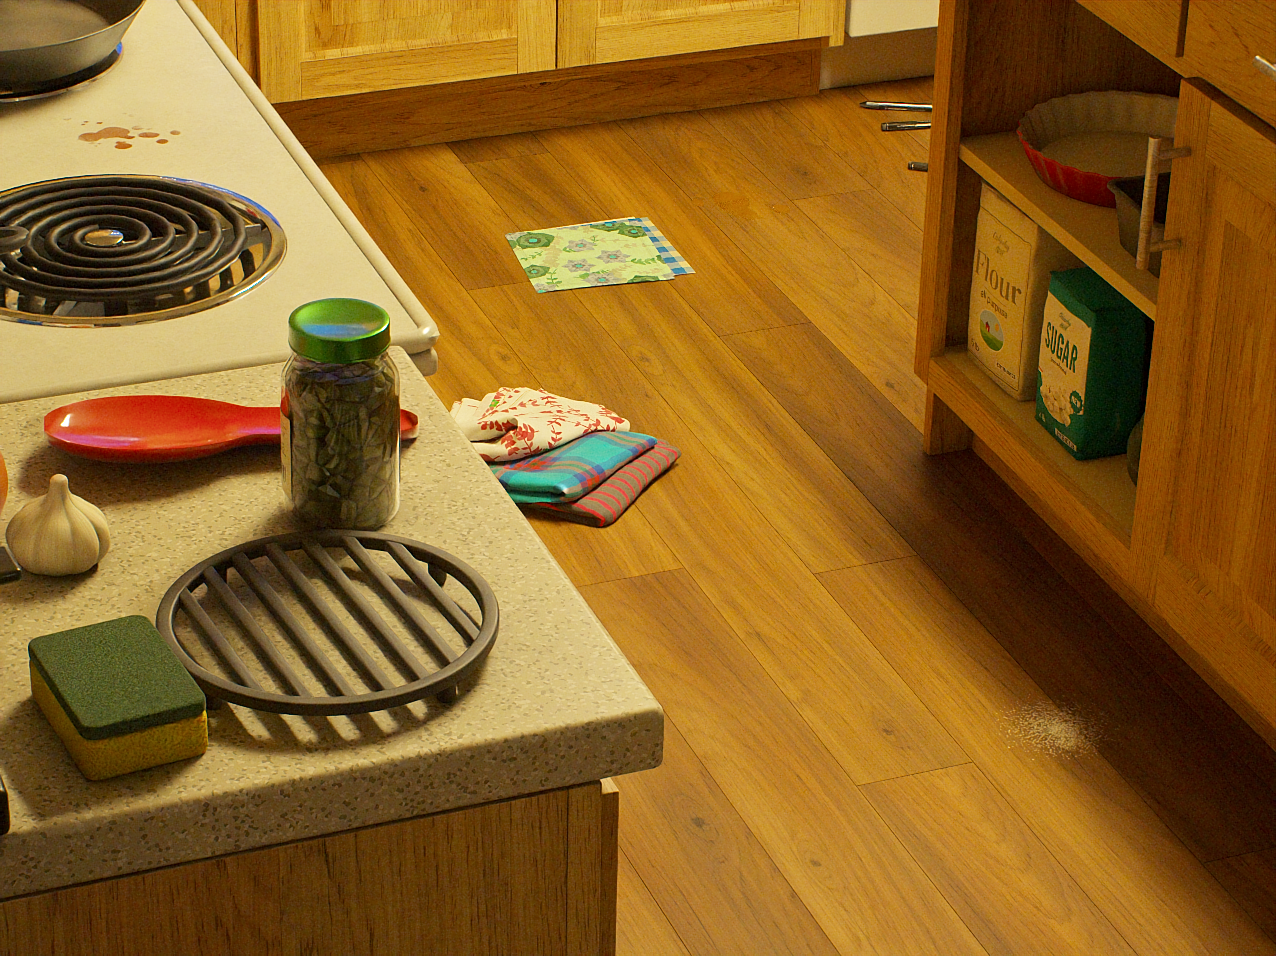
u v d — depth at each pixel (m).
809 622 3.507
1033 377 3.648
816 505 3.737
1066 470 3.522
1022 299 3.605
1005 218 3.616
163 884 1.593
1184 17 3.065
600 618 3.506
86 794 1.579
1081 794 3.227
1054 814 3.195
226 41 4.384
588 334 4.119
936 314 3.734
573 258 4.312
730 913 3.040
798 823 3.172
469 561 1.785
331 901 1.636
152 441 1.888
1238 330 3.053
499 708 1.655
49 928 1.581
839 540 3.666
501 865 1.665
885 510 3.730
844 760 3.272
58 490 1.751
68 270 2.087
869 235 4.405
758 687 3.390
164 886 1.594
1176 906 3.064
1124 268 3.355
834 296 4.233
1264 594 3.085
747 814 3.184
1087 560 3.628
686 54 4.652
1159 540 3.262
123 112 2.346
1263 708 3.119
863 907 3.053
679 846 3.134
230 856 1.601
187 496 1.843
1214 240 3.078
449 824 1.641
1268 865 3.126
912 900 3.064
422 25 4.463
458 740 1.628
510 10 4.504
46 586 1.752
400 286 2.089
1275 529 3.047
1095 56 3.674
